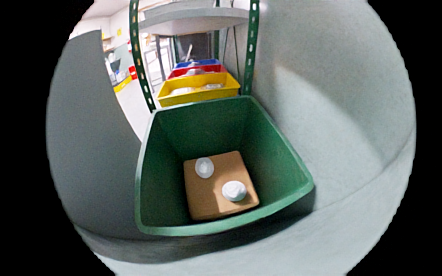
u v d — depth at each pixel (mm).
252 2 200
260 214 146
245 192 365
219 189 408
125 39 1613
